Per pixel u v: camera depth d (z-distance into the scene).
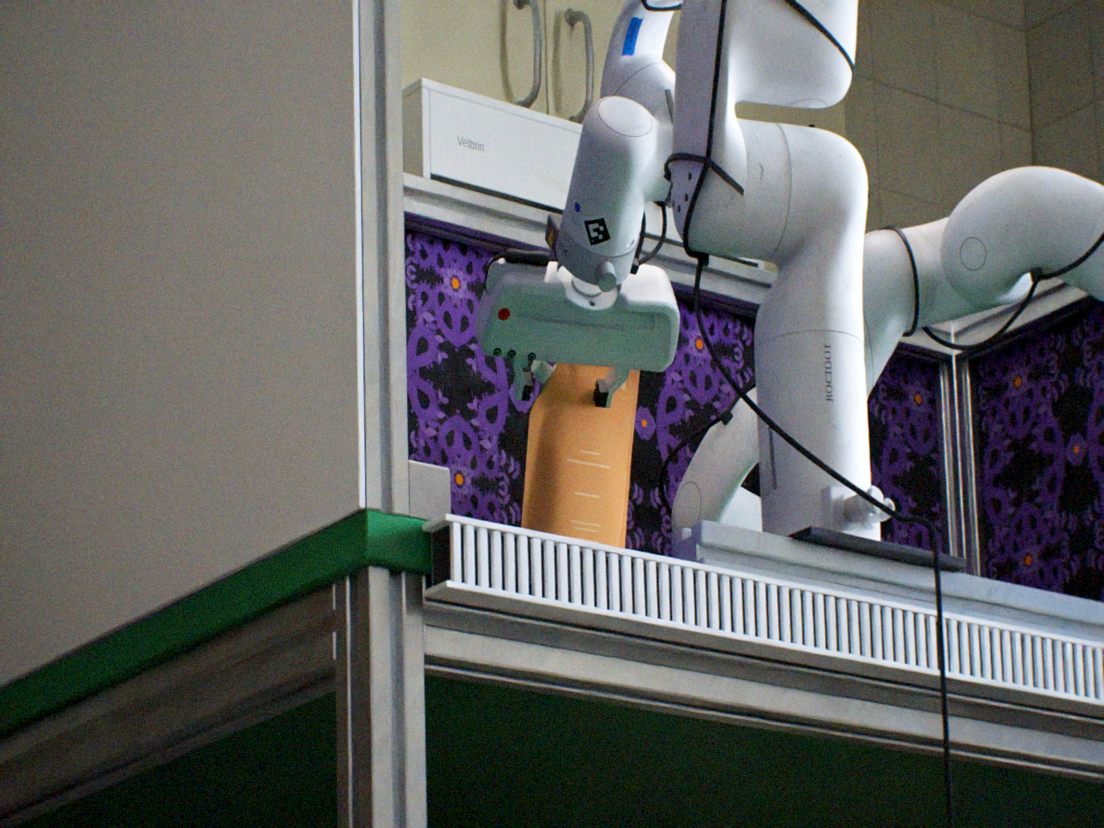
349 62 2.471
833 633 2.620
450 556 2.399
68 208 2.808
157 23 2.719
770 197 2.799
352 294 2.430
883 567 2.729
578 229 3.136
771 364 2.796
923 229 3.432
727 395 4.139
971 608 2.795
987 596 2.800
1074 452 4.209
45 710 2.755
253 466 2.516
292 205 2.513
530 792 3.114
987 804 3.245
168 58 2.697
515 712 2.826
